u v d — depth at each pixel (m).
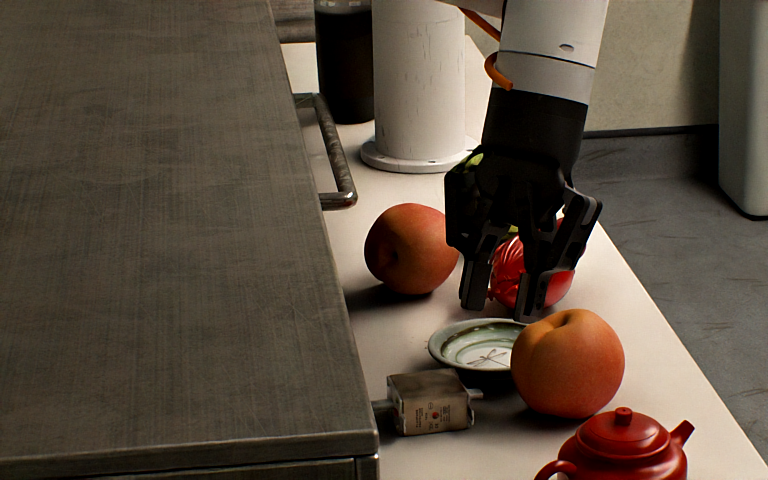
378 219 1.436
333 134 1.629
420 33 1.718
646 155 4.439
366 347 1.350
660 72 4.369
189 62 1.745
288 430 0.969
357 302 1.437
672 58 4.361
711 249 3.972
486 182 1.297
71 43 1.827
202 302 1.148
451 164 1.759
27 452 0.949
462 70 1.765
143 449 0.952
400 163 1.755
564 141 1.269
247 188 1.369
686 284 3.773
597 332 1.195
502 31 1.293
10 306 1.146
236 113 1.569
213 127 1.528
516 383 1.214
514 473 1.153
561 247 1.257
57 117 1.565
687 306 3.656
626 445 1.066
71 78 1.692
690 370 1.302
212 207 1.327
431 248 1.407
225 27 1.885
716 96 4.413
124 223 1.296
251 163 1.429
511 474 1.152
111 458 0.950
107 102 1.609
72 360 1.063
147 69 1.721
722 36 4.205
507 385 1.282
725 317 3.598
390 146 1.771
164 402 1.005
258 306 1.140
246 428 0.972
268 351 1.071
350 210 1.653
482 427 1.218
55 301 1.153
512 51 1.280
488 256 1.321
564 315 1.221
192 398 1.010
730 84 4.175
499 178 1.292
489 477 1.148
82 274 1.199
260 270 1.201
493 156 1.306
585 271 1.495
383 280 1.433
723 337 3.501
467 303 1.308
